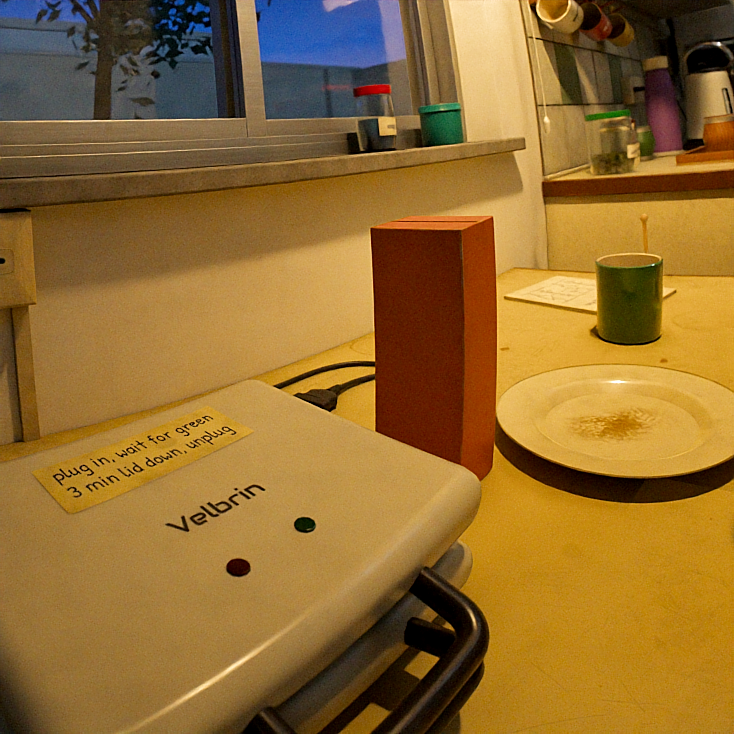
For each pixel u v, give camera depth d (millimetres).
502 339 565
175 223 558
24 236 451
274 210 625
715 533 176
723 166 718
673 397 320
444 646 151
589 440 309
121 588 161
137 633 139
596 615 160
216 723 107
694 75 1125
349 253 676
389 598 158
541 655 149
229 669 123
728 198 675
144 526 198
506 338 565
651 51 1675
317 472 233
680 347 415
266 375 571
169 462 248
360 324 668
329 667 150
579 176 971
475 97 979
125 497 219
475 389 306
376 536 181
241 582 163
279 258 618
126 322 513
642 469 242
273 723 111
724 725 74
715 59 1780
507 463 318
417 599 181
